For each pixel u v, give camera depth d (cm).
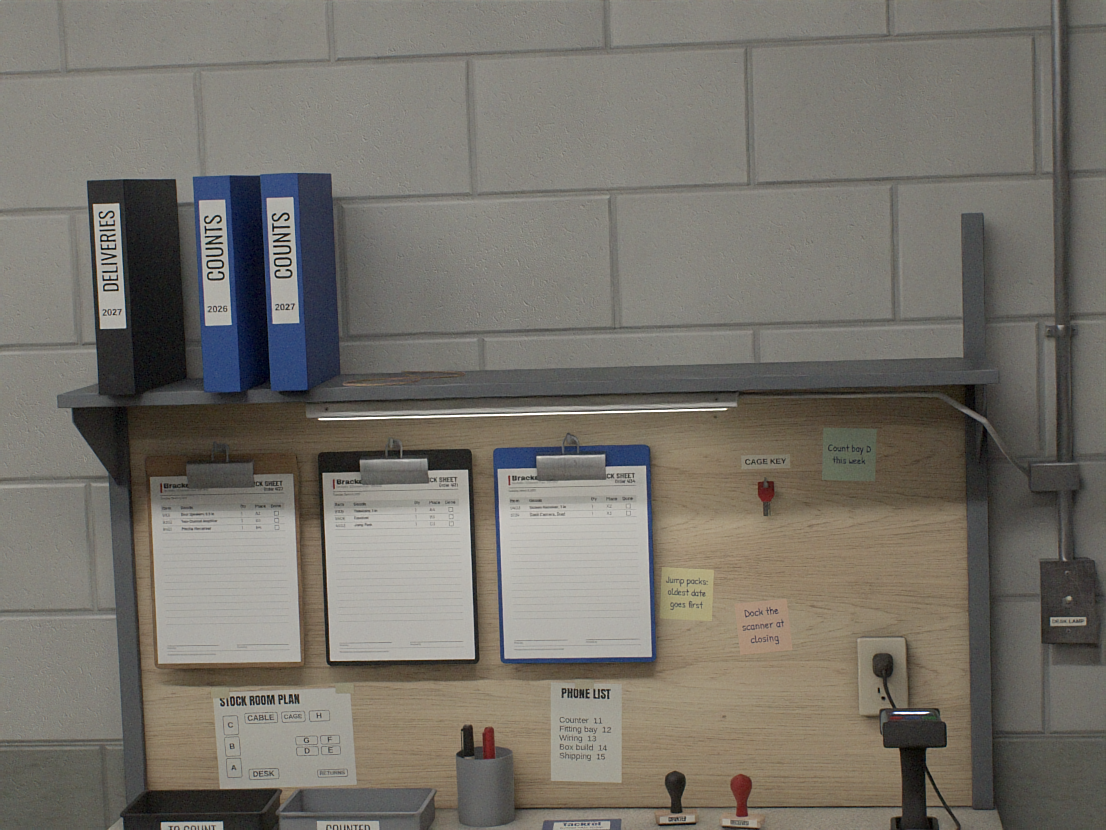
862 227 331.3
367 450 338.9
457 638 337.2
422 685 341.7
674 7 331.0
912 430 329.5
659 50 331.9
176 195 338.8
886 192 330.4
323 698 343.6
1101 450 330.8
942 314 331.3
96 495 348.5
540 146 335.3
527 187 336.1
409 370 341.0
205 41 339.3
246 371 317.6
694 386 310.9
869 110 329.4
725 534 334.2
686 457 333.6
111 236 314.1
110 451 338.4
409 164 337.8
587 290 336.7
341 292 340.9
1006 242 329.2
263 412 340.1
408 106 336.9
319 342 322.8
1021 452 332.1
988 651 330.1
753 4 329.7
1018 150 327.7
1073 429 330.9
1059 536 330.4
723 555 334.5
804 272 332.9
